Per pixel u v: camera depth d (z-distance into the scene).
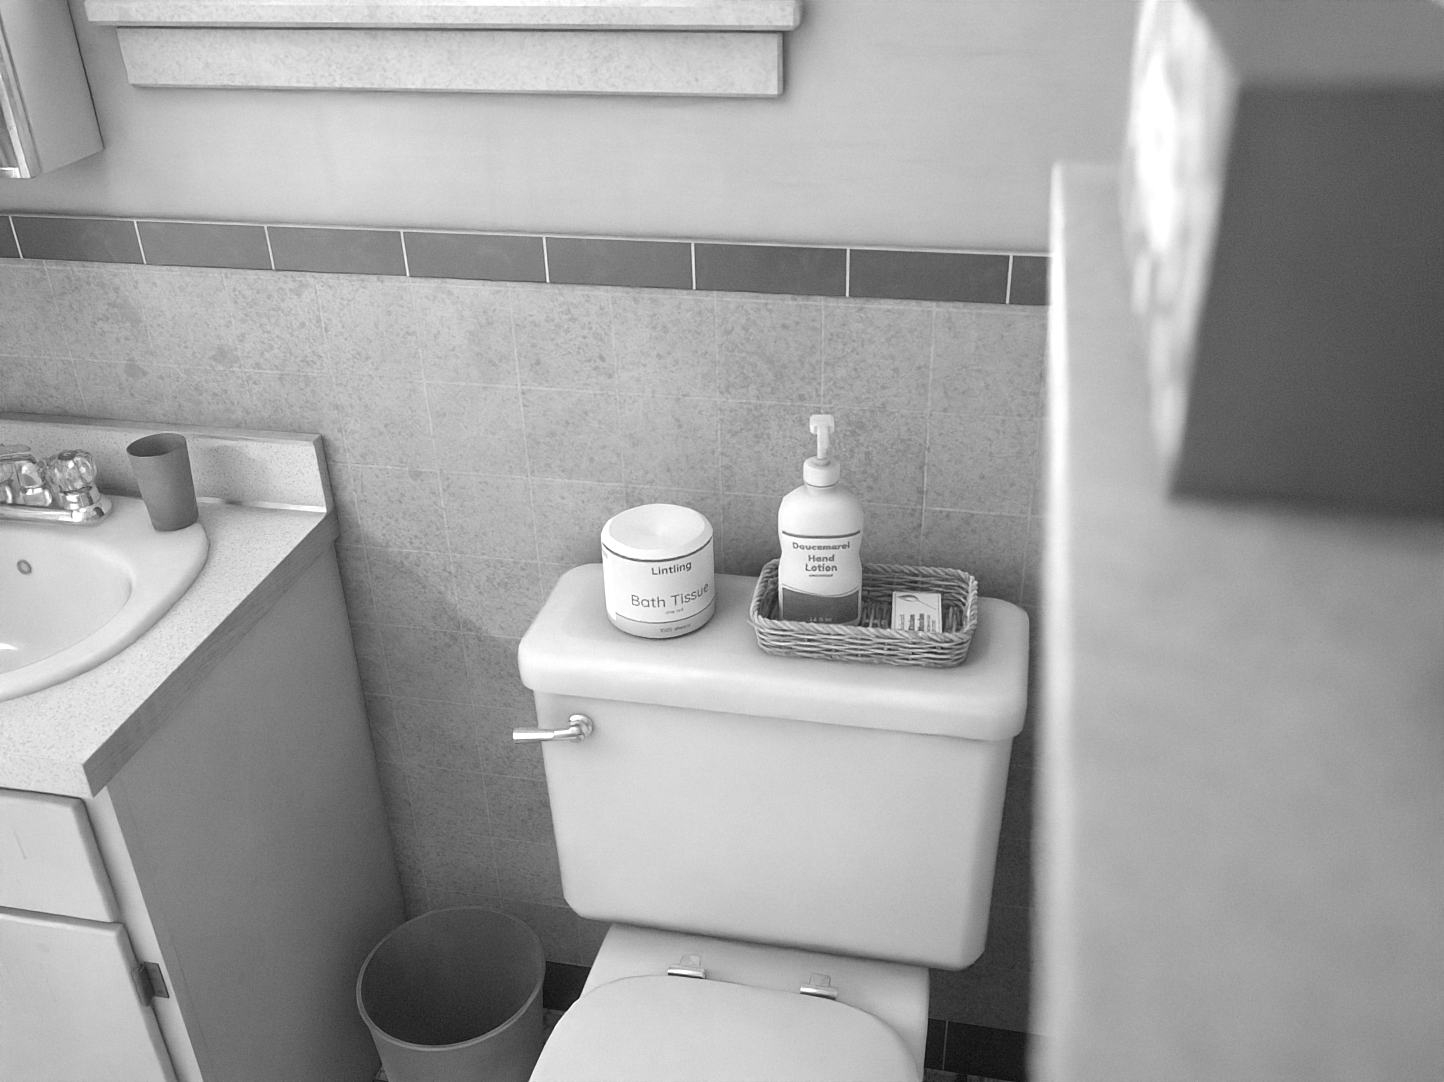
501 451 1.472
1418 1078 0.139
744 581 1.438
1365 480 0.240
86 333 1.511
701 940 1.506
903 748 1.295
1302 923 0.158
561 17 1.207
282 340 1.461
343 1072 1.728
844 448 1.383
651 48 1.219
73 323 1.508
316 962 1.630
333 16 1.250
